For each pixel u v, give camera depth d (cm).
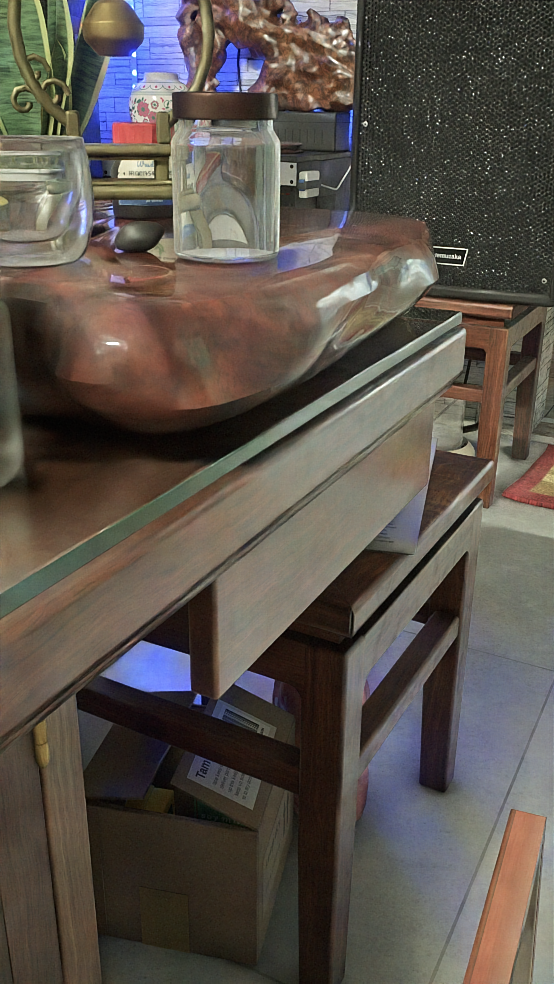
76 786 50.4
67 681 32.2
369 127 163.6
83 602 32.2
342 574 66.3
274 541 49.7
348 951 82.3
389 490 66.0
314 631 65.9
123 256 47.5
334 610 62.3
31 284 40.9
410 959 81.6
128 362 36.0
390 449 64.4
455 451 186.8
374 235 56.6
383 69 155.9
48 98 51.3
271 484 44.2
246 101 42.7
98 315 36.7
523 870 46.7
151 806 83.5
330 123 195.5
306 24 194.0
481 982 40.8
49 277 41.5
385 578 66.4
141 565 35.1
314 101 197.8
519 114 148.1
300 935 76.2
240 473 41.8
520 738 110.5
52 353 39.3
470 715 114.5
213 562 40.4
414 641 87.4
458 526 83.9
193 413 37.9
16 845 46.7
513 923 43.7
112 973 79.9
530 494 177.9
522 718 114.1
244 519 42.3
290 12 194.6
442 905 87.1
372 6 153.4
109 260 46.3
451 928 84.7
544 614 137.7
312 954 76.3
